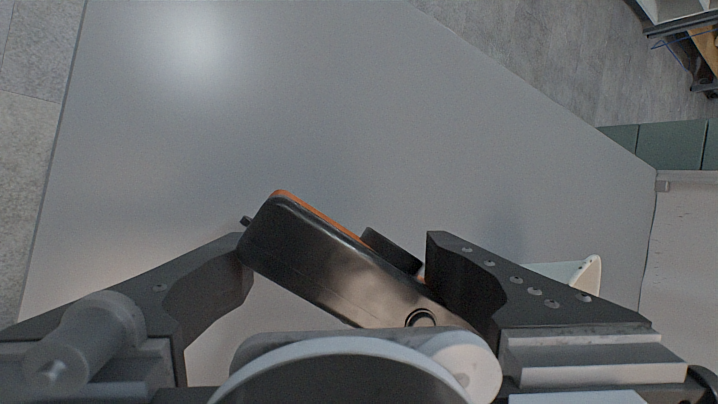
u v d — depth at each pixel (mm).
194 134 213
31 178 708
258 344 65
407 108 306
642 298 674
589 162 510
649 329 91
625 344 88
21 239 707
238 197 230
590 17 1949
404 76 301
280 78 240
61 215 181
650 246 678
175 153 208
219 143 221
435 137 328
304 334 67
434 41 318
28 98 696
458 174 351
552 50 1758
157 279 113
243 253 128
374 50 282
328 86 261
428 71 317
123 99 191
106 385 73
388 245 162
